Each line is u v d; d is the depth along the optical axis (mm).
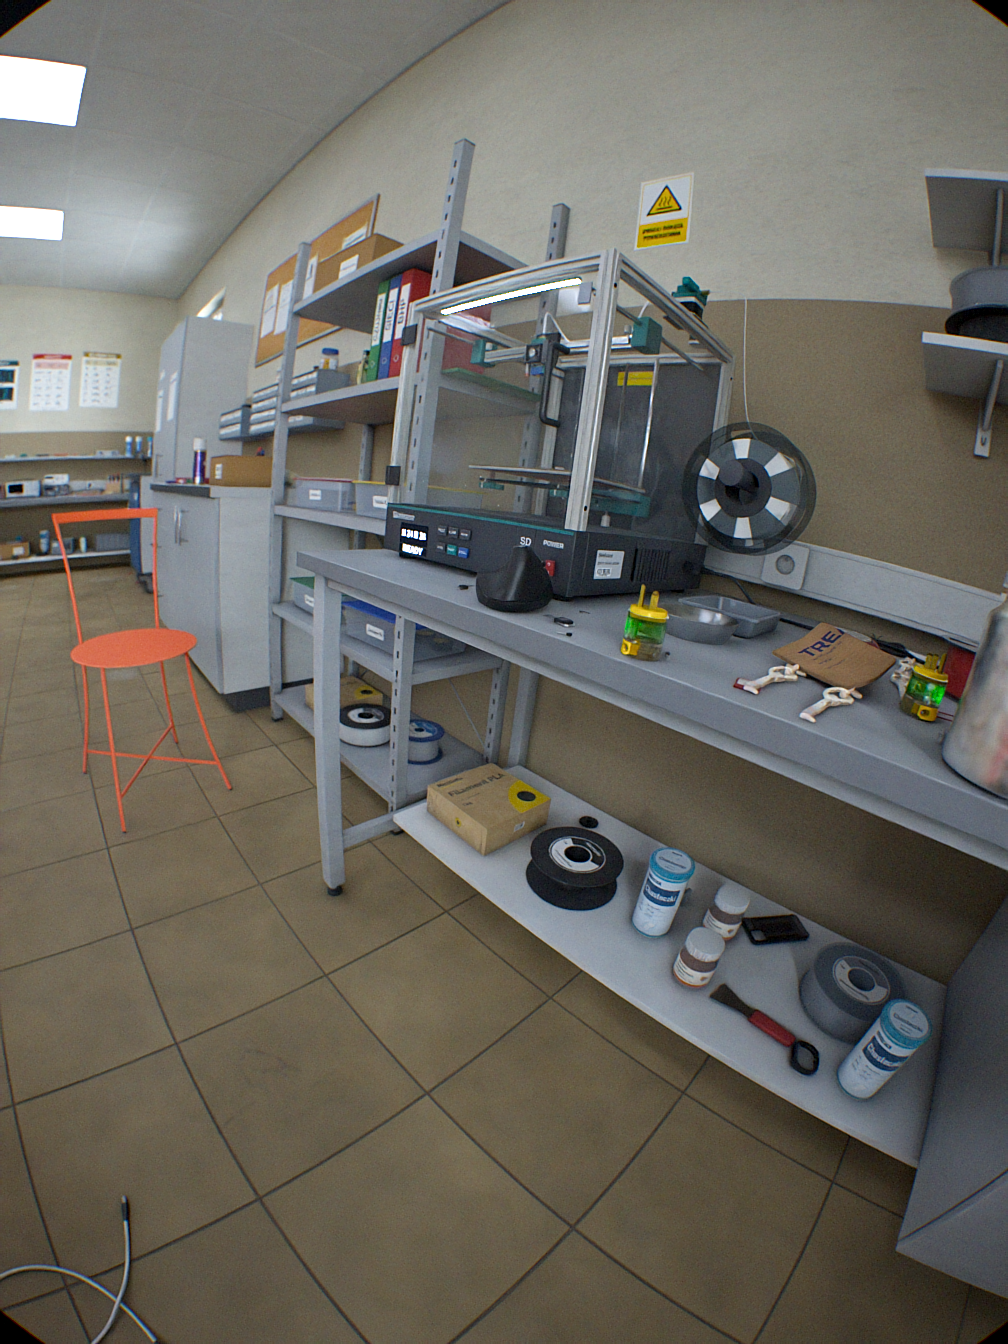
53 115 1131
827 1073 608
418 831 1157
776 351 874
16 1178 351
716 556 1005
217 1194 468
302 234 2129
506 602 581
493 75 1139
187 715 1867
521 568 576
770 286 841
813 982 744
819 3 486
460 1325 361
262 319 2522
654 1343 335
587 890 1029
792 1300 363
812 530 909
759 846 1084
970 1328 219
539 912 958
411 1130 647
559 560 671
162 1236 378
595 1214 533
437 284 956
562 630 546
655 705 485
